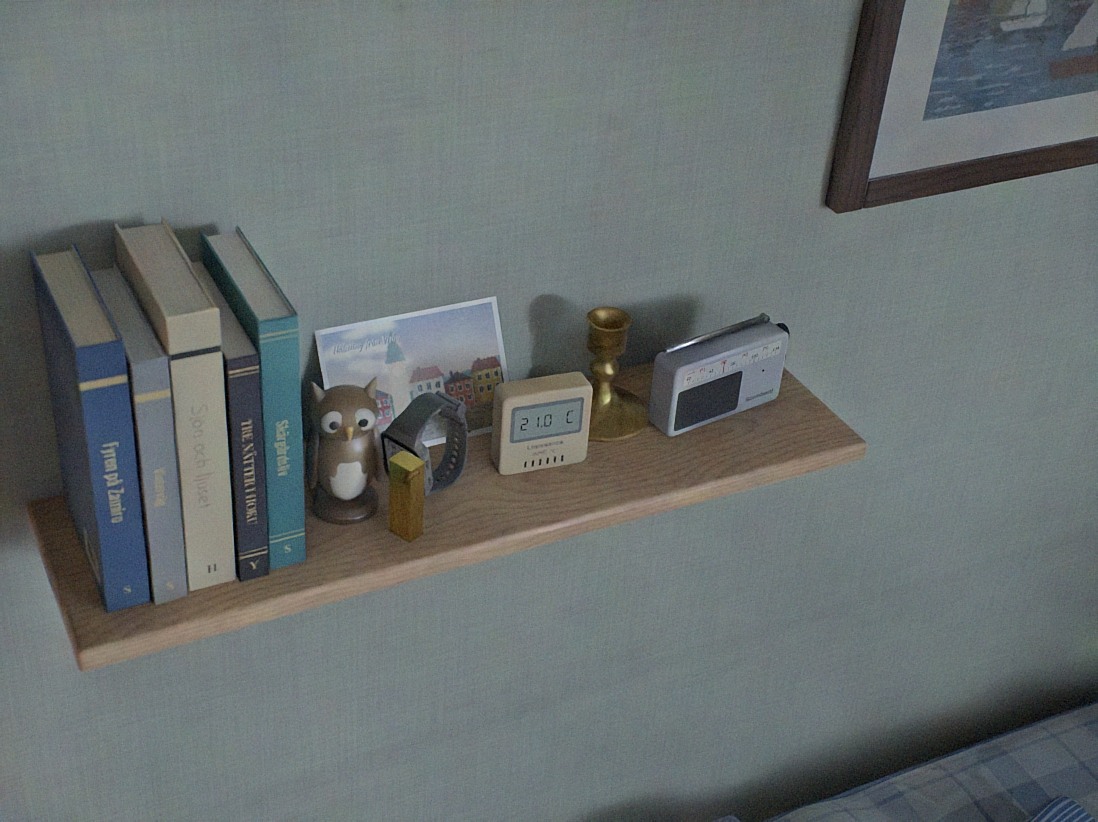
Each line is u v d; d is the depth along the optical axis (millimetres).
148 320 967
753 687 1640
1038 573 1772
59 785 1267
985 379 1539
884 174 1300
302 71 1027
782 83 1219
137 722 1269
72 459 1016
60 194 998
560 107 1135
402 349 1172
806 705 1703
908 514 1601
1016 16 1272
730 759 1692
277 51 1012
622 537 1420
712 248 1279
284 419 994
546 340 1250
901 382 1483
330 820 1442
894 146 1288
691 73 1173
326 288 1126
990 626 1787
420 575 1082
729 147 1229
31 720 1218
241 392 963
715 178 1240
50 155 981
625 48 1134
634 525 1418
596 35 1117
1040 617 1825
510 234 1176
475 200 1145
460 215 1146
